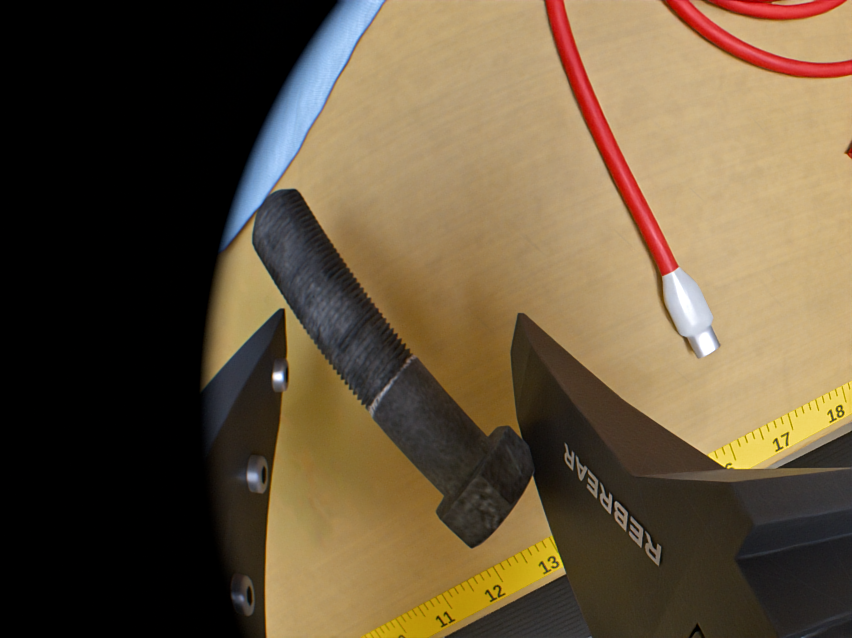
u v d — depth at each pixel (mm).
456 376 156
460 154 138
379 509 147
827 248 215
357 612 146
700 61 170
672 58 165
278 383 63
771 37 180
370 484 144
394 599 154
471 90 133
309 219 69
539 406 98
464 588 170
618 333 183
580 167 161
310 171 107
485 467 92
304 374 122
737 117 183
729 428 213
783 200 201
